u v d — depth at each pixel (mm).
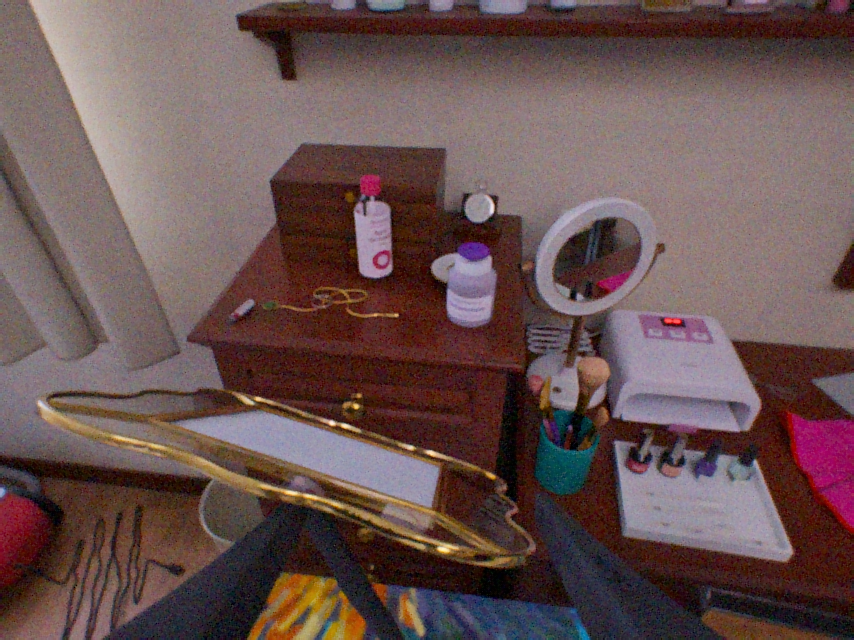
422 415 758
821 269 960
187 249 1133
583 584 117
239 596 107
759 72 793
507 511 199
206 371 1351
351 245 817
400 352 670
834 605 706
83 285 945
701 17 668
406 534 139
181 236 1115
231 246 1112
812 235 926
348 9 761
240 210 1058
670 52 794
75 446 1634
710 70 800
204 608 97
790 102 811
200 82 919
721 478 797
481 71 845
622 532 733
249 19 729
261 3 833
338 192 768
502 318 718
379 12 736
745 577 685
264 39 777
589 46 803
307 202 784
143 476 1659
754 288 1000
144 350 1048
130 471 1659
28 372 1453
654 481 793
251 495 1514
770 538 721
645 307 1057
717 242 957
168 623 92
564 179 928
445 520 163
